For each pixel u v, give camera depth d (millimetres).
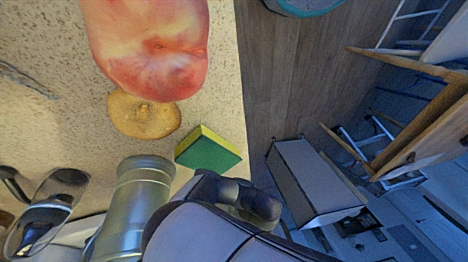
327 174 1335
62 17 119
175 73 92
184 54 94
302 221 1257
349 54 1169
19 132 177
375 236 2985
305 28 976
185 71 95
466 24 698
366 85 1432
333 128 1764
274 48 1025
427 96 1743
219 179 100
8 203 260
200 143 206
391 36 1134
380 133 1657
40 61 136
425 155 978
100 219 324
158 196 215
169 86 98
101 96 167
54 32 124
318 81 1288
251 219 109
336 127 1758
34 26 120
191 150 212
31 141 188
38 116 169
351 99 1524
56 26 122
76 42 131
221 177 102
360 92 1481
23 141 186
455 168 2121
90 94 163
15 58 131
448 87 688
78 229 316
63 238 313
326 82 1313
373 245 2958
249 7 843
